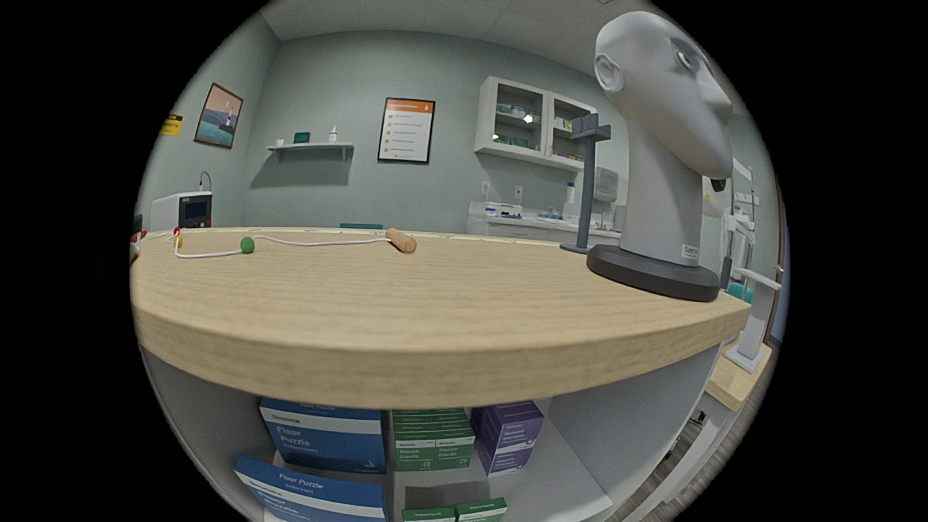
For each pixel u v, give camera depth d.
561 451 0.487
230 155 1.656
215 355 0.081
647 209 0.229
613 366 0.125
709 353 0.238
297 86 1.924
